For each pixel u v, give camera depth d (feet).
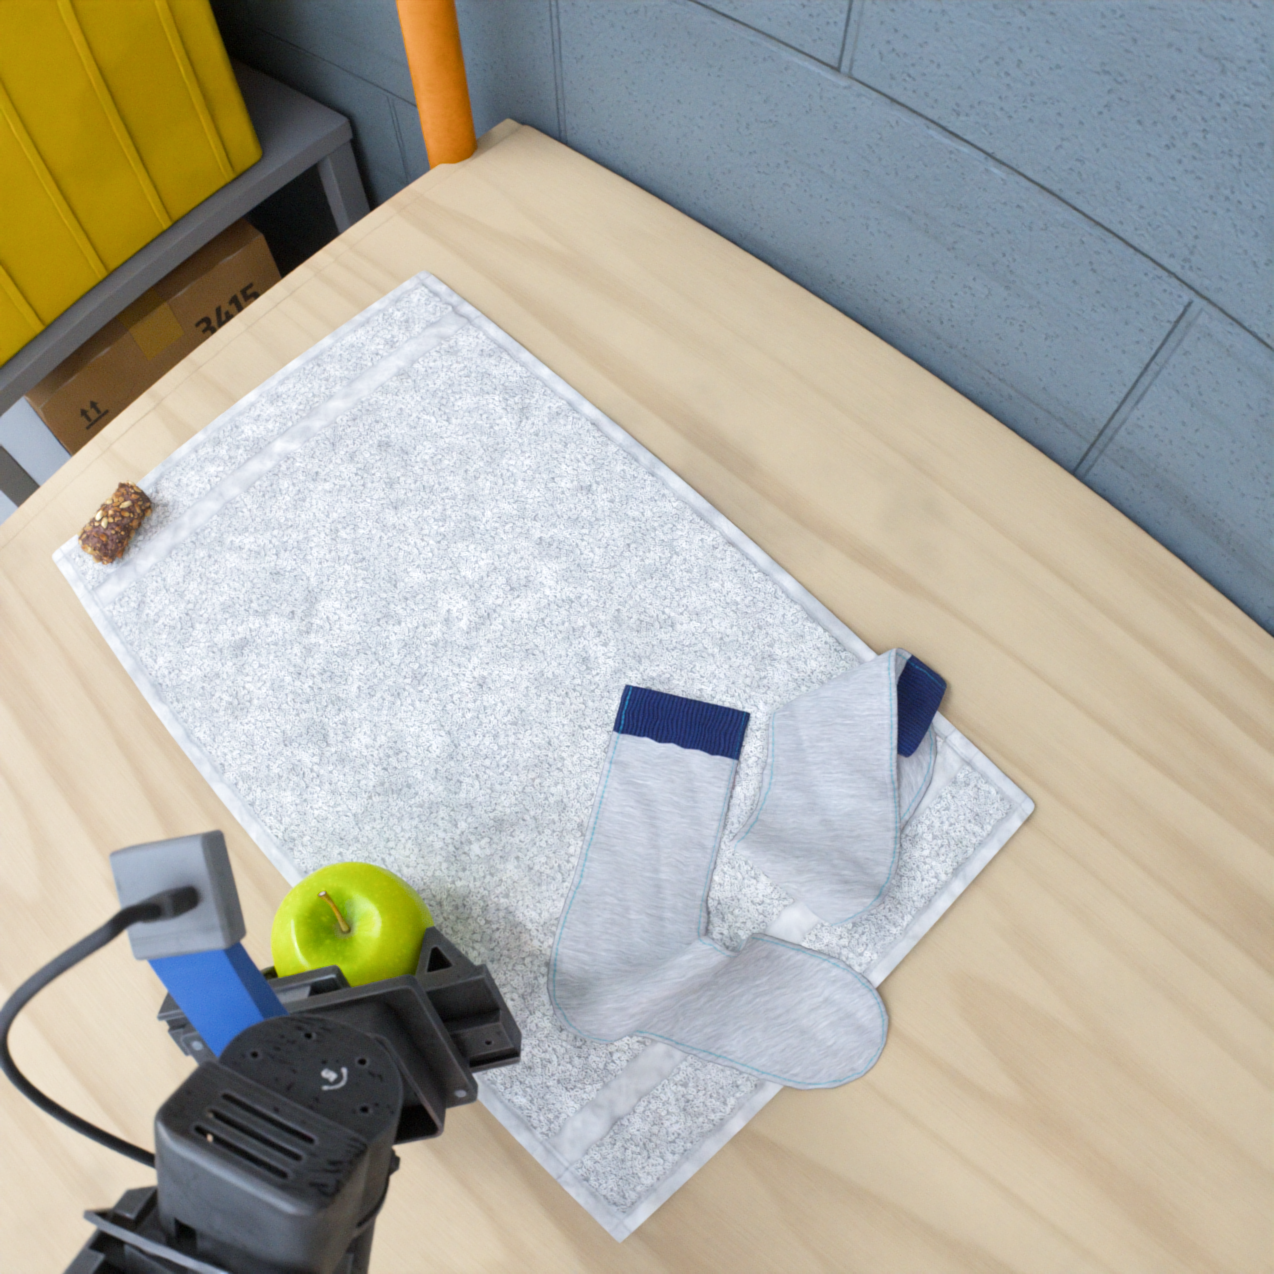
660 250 2.087
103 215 2.373
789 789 1.649
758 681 1.729
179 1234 0.824
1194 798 1.674
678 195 2.124
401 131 2.690
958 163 1.537
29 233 2.210
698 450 1.905
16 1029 1.512
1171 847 1.643
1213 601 1.810
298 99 2.803
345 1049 0.942
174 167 2.453
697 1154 1.463
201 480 1.866
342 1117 0.866
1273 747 1.707
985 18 1.263
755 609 1.776
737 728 1.693
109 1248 0.825
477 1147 1.475
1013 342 1.777
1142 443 1.724
